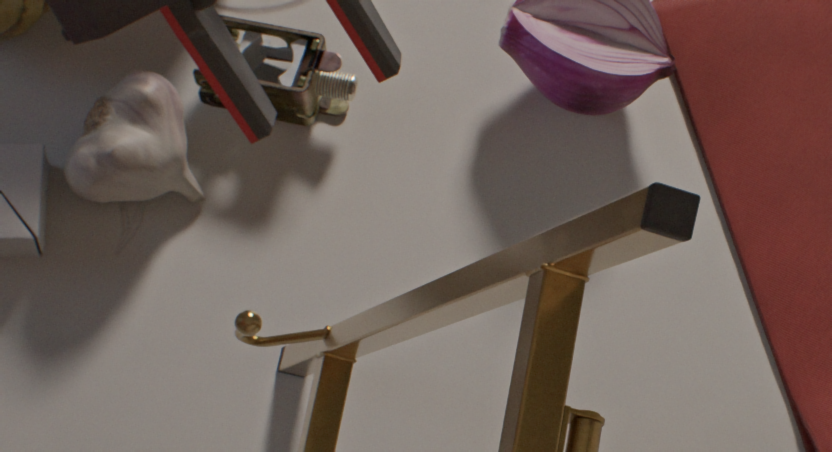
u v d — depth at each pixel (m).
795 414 0.843
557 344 0.493
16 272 0.802
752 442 0.835
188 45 0.572
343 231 0.837
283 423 0.800
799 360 0.849
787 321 0.856
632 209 0.449
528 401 0.484
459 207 0.852
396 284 0.833
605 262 0.482
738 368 0.847
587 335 0.840
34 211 0.789
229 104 0.586
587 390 0.830
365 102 0.863
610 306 0.847
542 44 0.829
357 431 0.804
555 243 0.496
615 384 0.834
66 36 0.574
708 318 0.854
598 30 0.851
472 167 0.861
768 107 0.893
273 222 0.833
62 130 0.831
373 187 0.848
